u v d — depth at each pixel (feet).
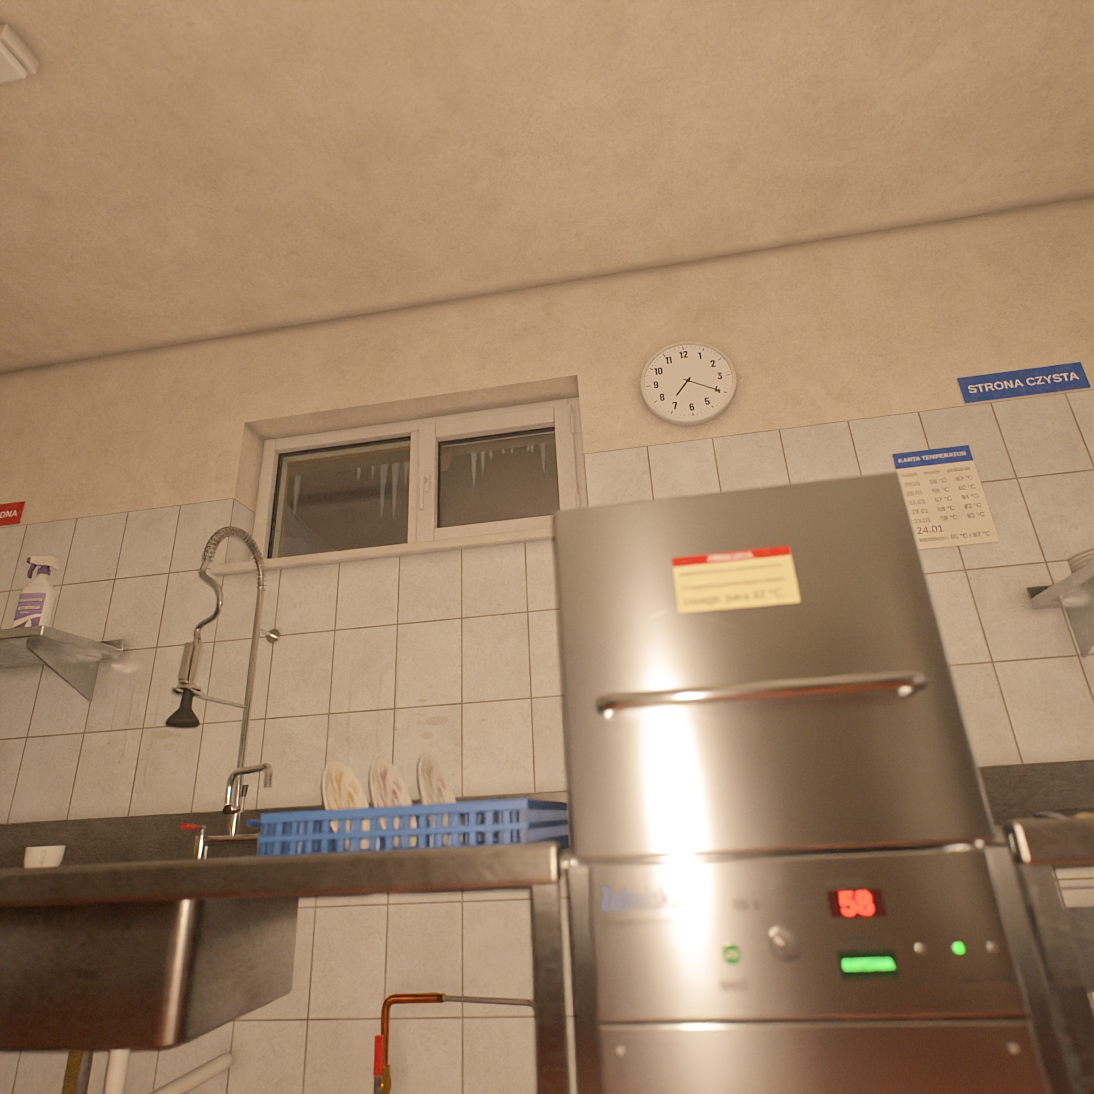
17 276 7.458
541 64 5.639
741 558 3.869
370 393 7.820
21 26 5.188
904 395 6.706
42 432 8.454
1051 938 3.088
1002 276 7.004
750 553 3.870
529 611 6.543
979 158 6.677
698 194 6.905
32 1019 4.012
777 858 3.290
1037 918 3.124
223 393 8.191
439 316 8.065
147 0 5.069
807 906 3.195
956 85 5.981
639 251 7.566
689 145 6.392
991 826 3.200
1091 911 4.863
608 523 4.085
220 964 4.298
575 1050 5.200
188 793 6.452
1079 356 6.550
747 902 3.241
